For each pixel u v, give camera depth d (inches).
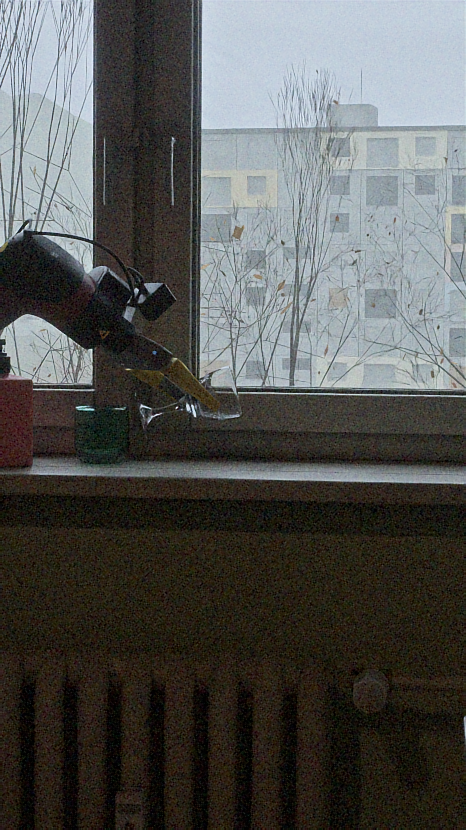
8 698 90.00
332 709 94.98
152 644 95.92
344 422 99.24
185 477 91.10
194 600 95.43
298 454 100.66
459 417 98.43
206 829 96.40
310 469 95.14
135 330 91.09
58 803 90.29
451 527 93.39
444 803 94.65
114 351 89.91
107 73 99.27
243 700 92.70
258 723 88.50
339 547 94.21
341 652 94.67
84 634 96.34
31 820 94.44
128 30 98.92
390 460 100.13
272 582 94.82
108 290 88.83
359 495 89.94
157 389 94.17
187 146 99.05
